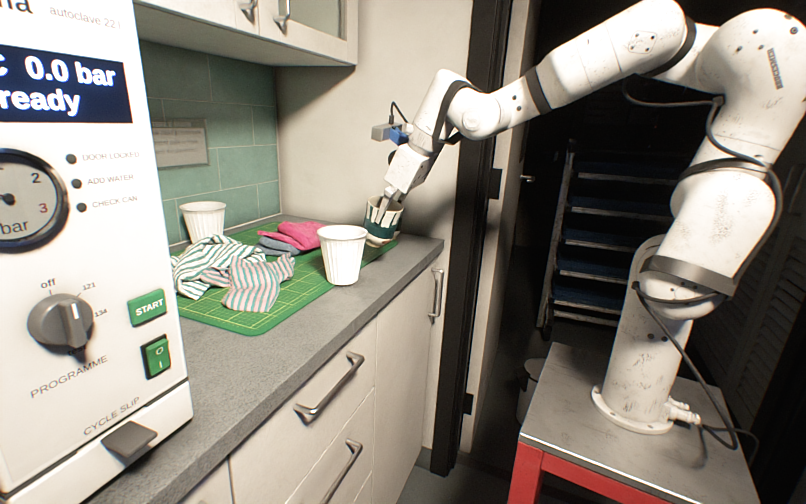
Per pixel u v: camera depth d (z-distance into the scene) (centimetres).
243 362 56.5
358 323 72.1
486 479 148.0
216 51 99.9
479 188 113.9
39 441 30.1
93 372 32.9
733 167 48.9
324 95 124.2
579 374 78.5
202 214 95.0
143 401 37.8
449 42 105.9
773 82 46.4
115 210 32.5
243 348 59.8
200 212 94.8
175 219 102.8
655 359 61.3
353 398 80.6
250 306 70.7
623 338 64.5
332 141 127.6
